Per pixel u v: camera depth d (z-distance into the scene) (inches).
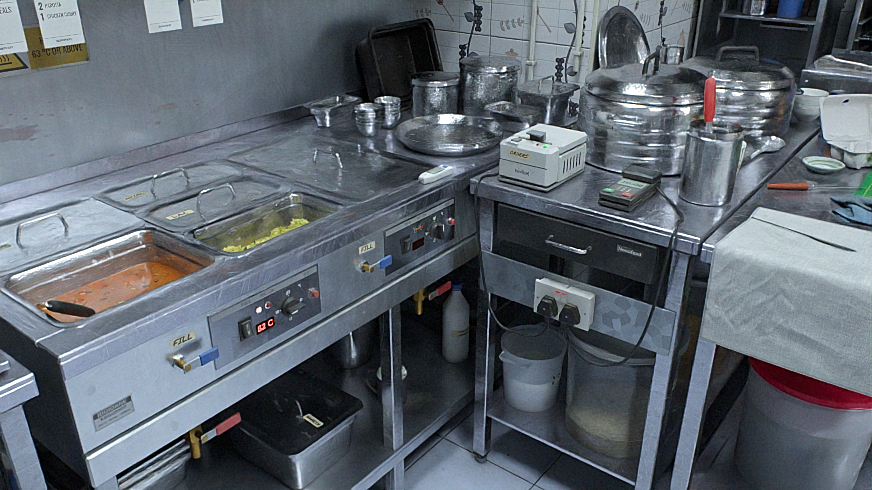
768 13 114.25
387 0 96.22
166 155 75.96
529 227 68.68
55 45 51.86
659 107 68.59
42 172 66.46
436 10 100.53
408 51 100.03
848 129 78.33
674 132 69.54
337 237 59.25
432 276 72.32
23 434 43.85
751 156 76.38
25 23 61.95
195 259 56.27
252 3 79.57
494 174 71.37
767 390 72.12
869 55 102.01
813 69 92.77
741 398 84.97
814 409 69.30
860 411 69.09
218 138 80.56
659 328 64.45
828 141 76.16
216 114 79.74
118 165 71.99
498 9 94.48
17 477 44.32
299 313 58.61
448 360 91.41
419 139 79.15
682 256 60.87
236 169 71.74
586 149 74.49
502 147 68.62
